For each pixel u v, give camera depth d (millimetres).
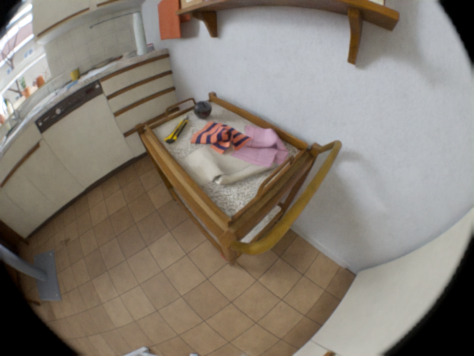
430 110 151
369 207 419
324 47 323
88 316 282
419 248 200
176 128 567
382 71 232
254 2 311
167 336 375
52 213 716
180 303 563
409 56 147
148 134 581
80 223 828
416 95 176
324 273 649
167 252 798
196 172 427
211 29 541
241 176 406
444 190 135
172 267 729
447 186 124
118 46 1034
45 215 646
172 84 1174
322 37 309
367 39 218
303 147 473
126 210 988
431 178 184
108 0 520
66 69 749
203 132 541
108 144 1011
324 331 290
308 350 214
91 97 746
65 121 658
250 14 416
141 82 951
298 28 342
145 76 975
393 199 324
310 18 296
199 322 481
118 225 889
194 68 849
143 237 853
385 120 283
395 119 255
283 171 412
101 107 841
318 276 644
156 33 973
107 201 1025
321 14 266
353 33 206
